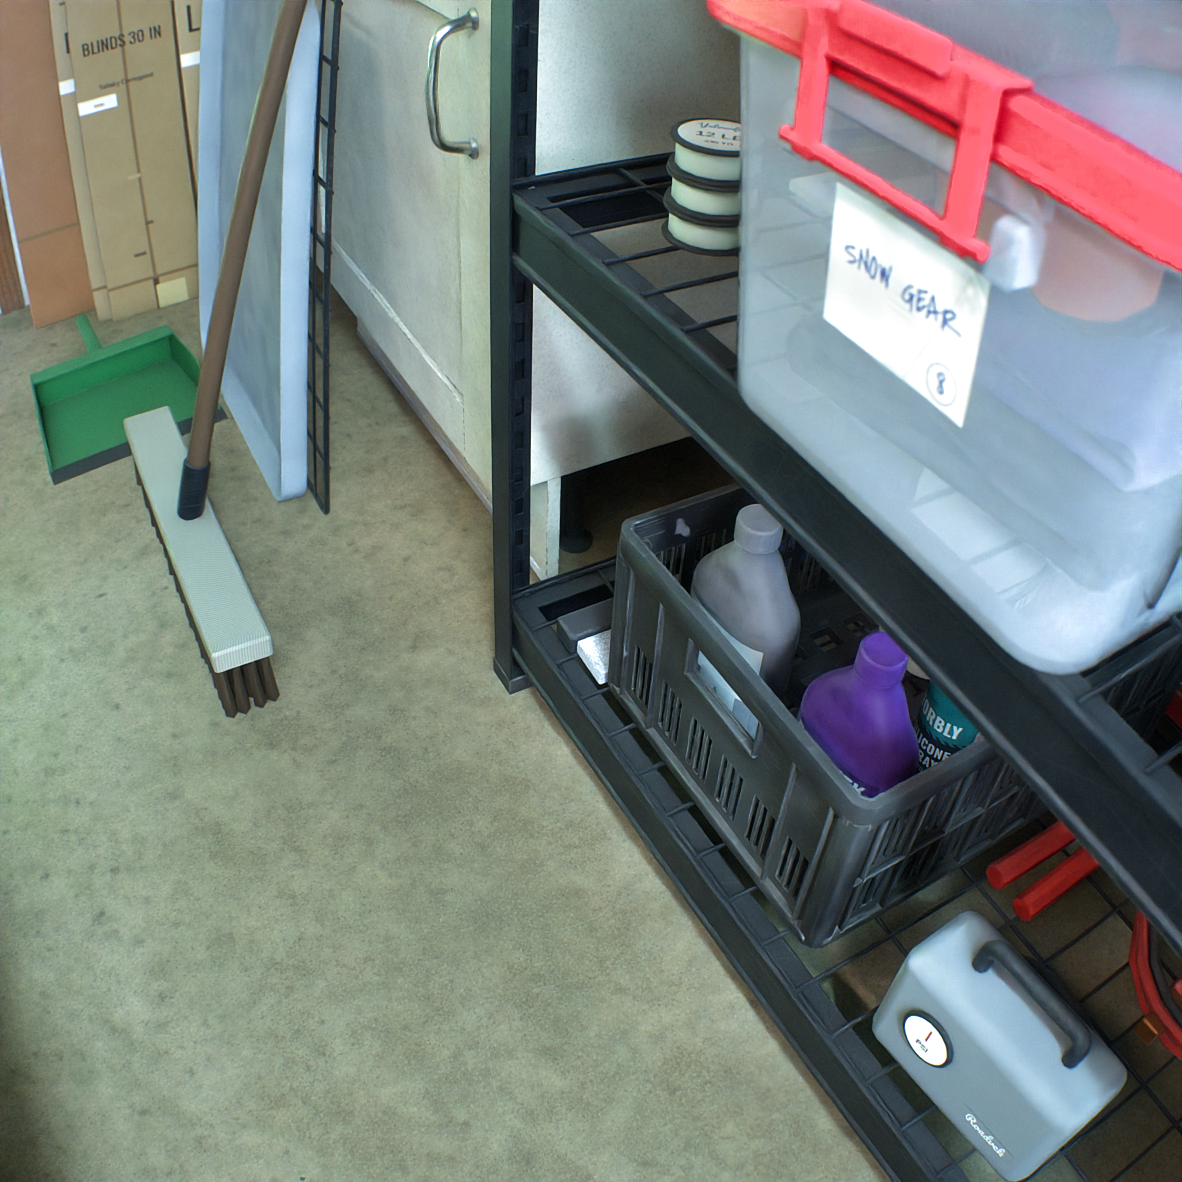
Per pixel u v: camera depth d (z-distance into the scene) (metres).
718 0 0.506
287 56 0.998
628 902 1.060
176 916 1.017
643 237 1.124
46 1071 0.878
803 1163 0.864
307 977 0.983
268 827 1.102
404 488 1.488
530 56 0.825
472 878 1.073
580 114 0.999
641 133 1.043
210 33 1.401
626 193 0.880
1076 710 0.503
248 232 1.100
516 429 1.058
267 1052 0.923
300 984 0.977
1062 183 0.369
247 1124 0.869
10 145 1.577
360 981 0.984
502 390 1.001
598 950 1.020
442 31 0.914
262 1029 0.939
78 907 1.012
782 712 0.814
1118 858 0.500
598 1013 0.972
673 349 0.738
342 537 1.416
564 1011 0.973
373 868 1.075
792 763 0.828
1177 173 0.338
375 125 1.248
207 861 1.067
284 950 1.002
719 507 0.997
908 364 0.514
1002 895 1.064
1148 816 0.476
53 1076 0.876
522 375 1.031
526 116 0.866
